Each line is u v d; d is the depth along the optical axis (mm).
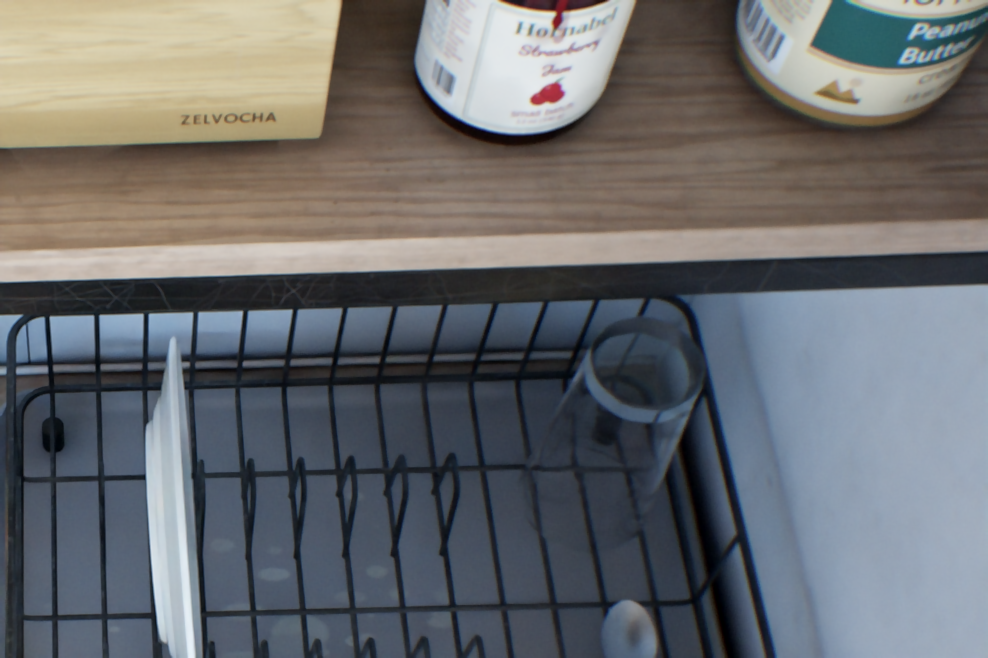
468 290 621
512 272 612
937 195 599
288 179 611
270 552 1019
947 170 604
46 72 581
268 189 609
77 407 1069
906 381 769
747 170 606
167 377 832
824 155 609
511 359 1079
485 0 561
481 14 566
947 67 587
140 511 1035
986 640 707
